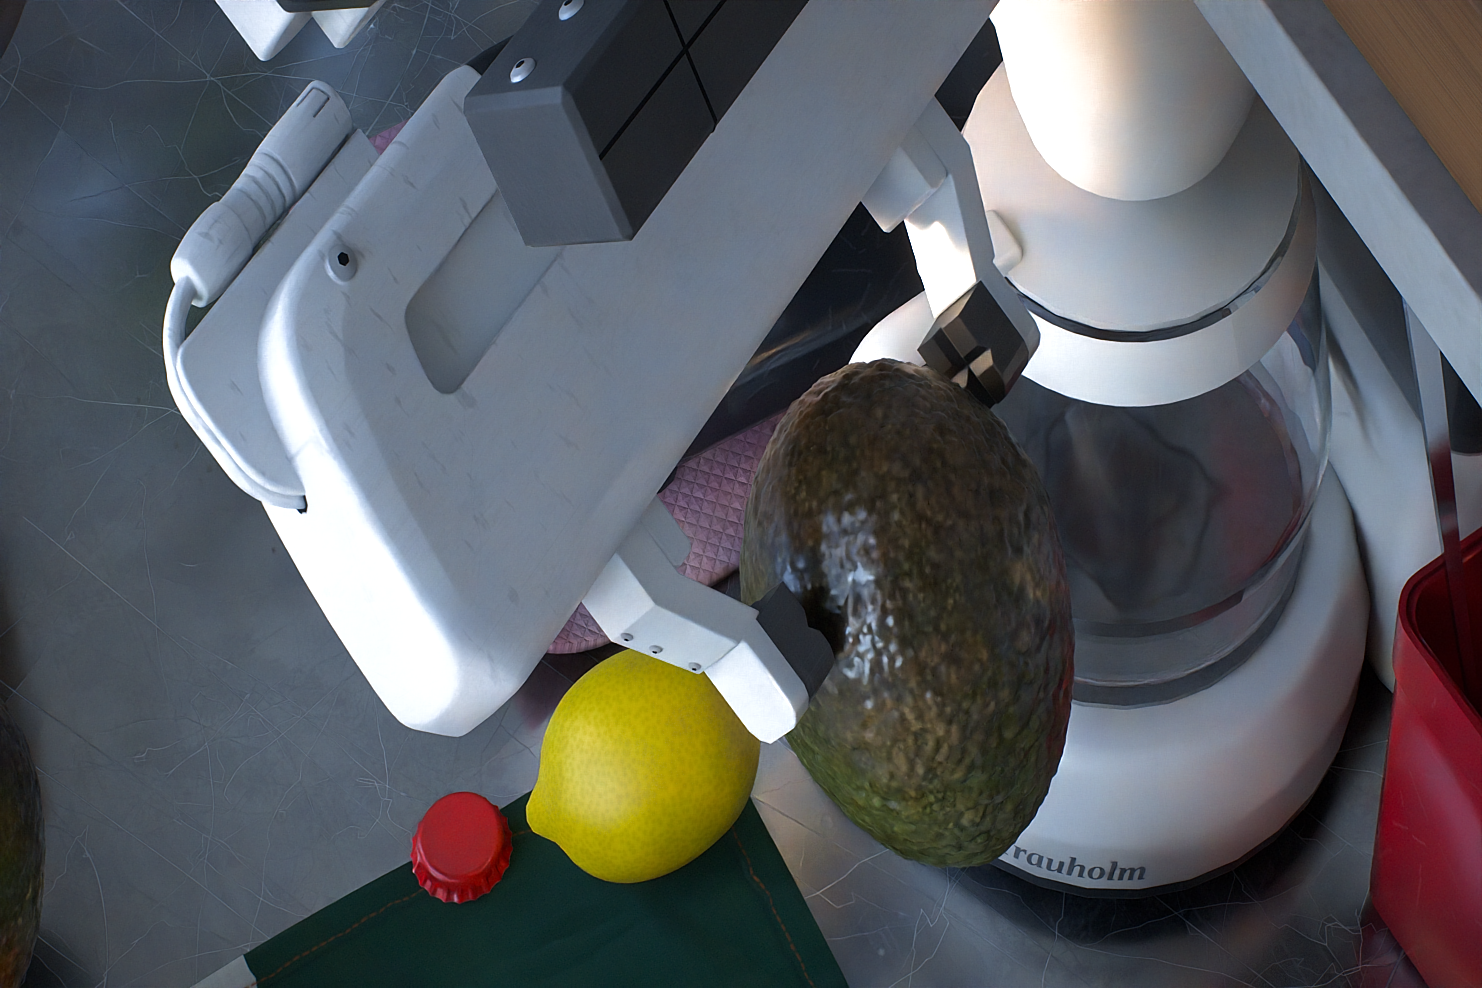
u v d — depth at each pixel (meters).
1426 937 0.953
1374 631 1.008
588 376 0.637
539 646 0.620
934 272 0.709
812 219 0.670
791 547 0.670
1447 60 0.611
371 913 1.001
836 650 0.666
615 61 0.574
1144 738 0.955
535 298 0.636
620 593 0.647
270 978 0.991
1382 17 0.628
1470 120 0.610
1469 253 0.614
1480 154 0.610
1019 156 0.906
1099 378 0.884
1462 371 0.621
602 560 0.631
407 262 0.624
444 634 0.611
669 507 1.073
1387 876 0.962
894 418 0.669
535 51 0.584
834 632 0.666
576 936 0.992
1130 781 0.954
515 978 0.986
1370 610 1.006
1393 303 1.078
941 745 0.672
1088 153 0.859
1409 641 0.897
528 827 1.013
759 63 0.599
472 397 0.624
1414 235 0.622
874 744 0.672
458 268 0.632
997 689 0.671
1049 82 0.843
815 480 0.669
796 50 0.678
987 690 0.669
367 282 0.619
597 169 0.572
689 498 1.074
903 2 0.694
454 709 0.622
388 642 0.623
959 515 0.664
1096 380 0.885
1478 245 0.615
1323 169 0.648
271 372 0.614
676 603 0.643
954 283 0.704
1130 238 0.888
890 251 1.072
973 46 1.045
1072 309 0.881
